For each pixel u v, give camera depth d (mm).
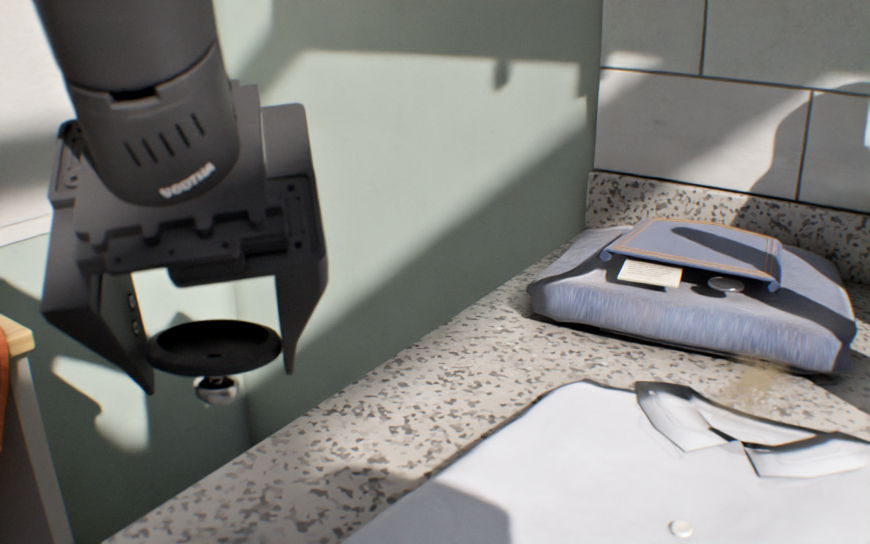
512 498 313
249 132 289
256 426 1168
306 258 274
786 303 479
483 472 328
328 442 373
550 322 516
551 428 363
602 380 436
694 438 360
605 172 716
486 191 800
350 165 897
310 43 877
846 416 388
